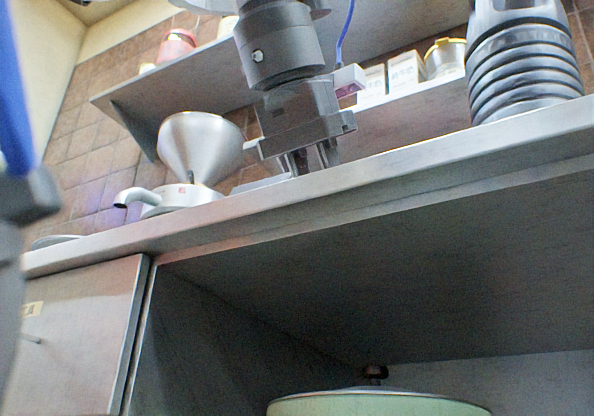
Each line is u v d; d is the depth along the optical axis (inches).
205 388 25.76
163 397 23.25
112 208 70.06
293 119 21.80
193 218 22.44
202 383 25.65
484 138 16.83
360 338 34.03
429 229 20.18
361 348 36.23
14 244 4.13
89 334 23.74
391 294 26.63
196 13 23.81
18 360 25.61
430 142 17.85
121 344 22.37
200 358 25.90
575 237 20.22
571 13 46.64
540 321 29.34
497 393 35.45
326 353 37.70
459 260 22.58
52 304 26.26
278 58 20.88
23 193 4.12
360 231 20.59
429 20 52.20
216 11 23.55
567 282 24.20
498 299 26.56
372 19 52.41
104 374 22.06
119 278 24.45
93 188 74.67
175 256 24.20
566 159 16.70
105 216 69.89
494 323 30.02
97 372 22.34
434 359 38.02
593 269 22.78
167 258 24.42
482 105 19.46
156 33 86.43
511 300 26.61
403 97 40.65
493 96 18.99
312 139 21.41
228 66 59.05
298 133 21.71
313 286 26.13
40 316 26.32
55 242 34.32
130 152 73.91
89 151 80.19
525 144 16.12
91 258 25.65
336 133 21.02
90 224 70.89
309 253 22.65
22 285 4.22
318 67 22.27
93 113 85.11
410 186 18.53
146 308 23.62
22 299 4.19
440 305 27.75
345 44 55.43
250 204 21.02
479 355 36.45
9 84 4.22
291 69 20.99
